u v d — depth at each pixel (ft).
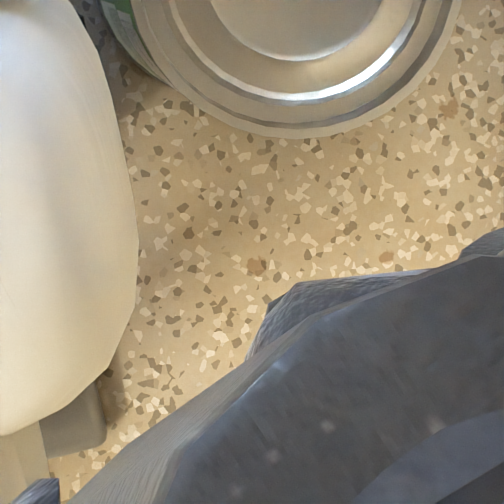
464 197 1.225
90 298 0.584
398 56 0.917
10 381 0.566
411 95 1.193
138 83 1.142
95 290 0.587
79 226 0.576
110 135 0.633
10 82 0.552
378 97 0.919
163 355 1.199
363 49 0.911
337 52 0.906
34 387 0.576
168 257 1.181
